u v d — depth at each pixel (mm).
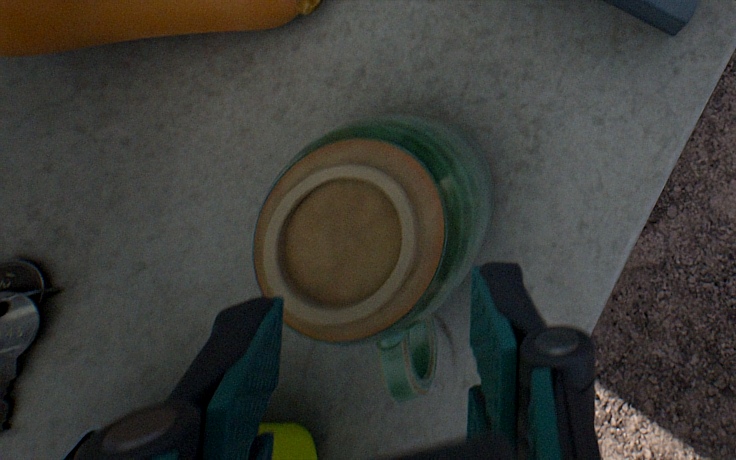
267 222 221
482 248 278
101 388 279
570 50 286
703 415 961
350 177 216
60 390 280
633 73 284
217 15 264
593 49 286
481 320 174
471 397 187
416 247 215
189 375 144
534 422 127
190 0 259
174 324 281
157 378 279
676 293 980
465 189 234
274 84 290
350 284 217
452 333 275
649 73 284
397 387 231
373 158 222
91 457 121
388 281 212
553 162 281
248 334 157
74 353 281
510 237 278
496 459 75
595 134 282
